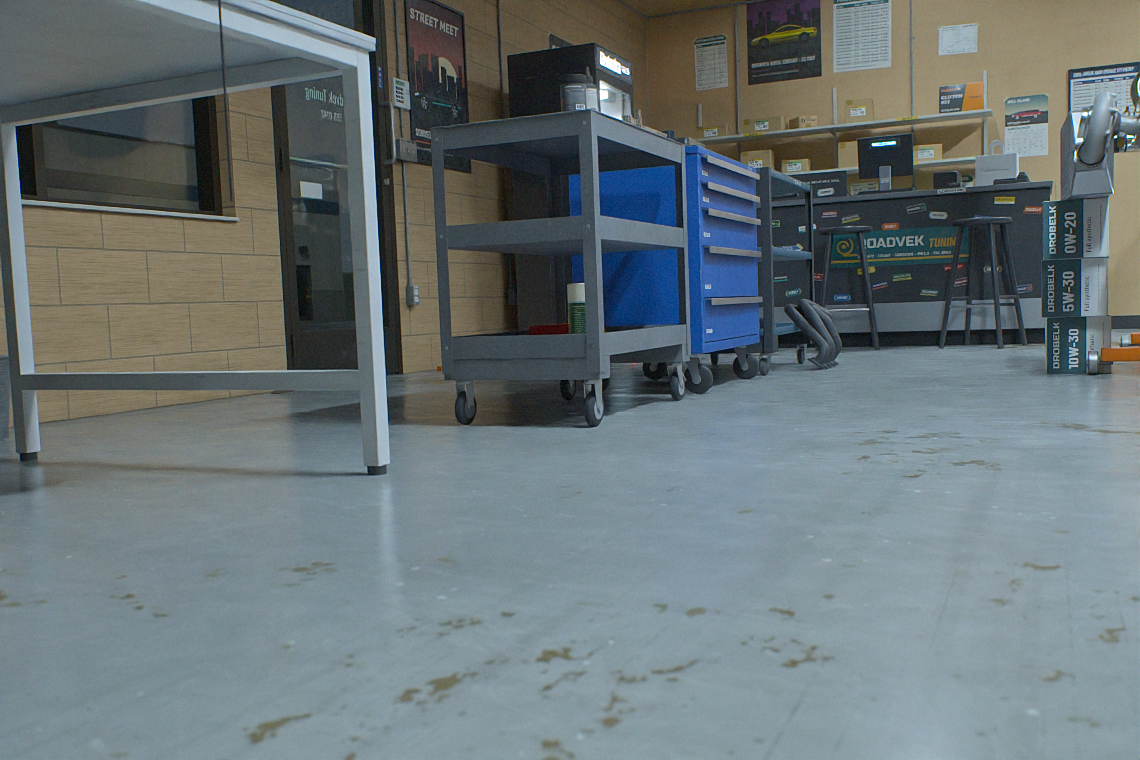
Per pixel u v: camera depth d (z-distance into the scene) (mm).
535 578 1333
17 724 912
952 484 1866
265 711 920
